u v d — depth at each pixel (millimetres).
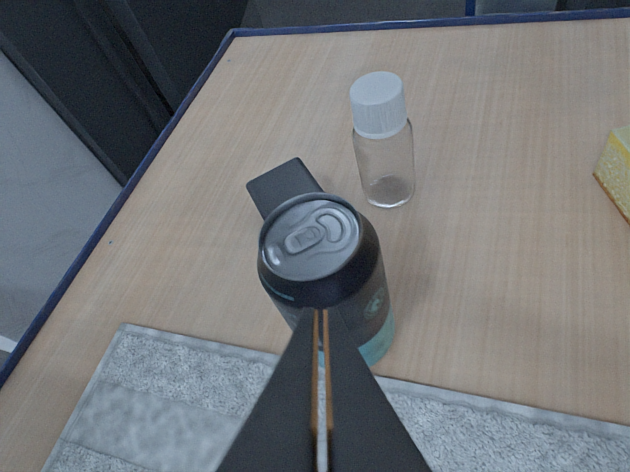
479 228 285
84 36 1028
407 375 242
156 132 1289
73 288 340
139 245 350
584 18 380
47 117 1013
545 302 248
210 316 295
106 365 288
